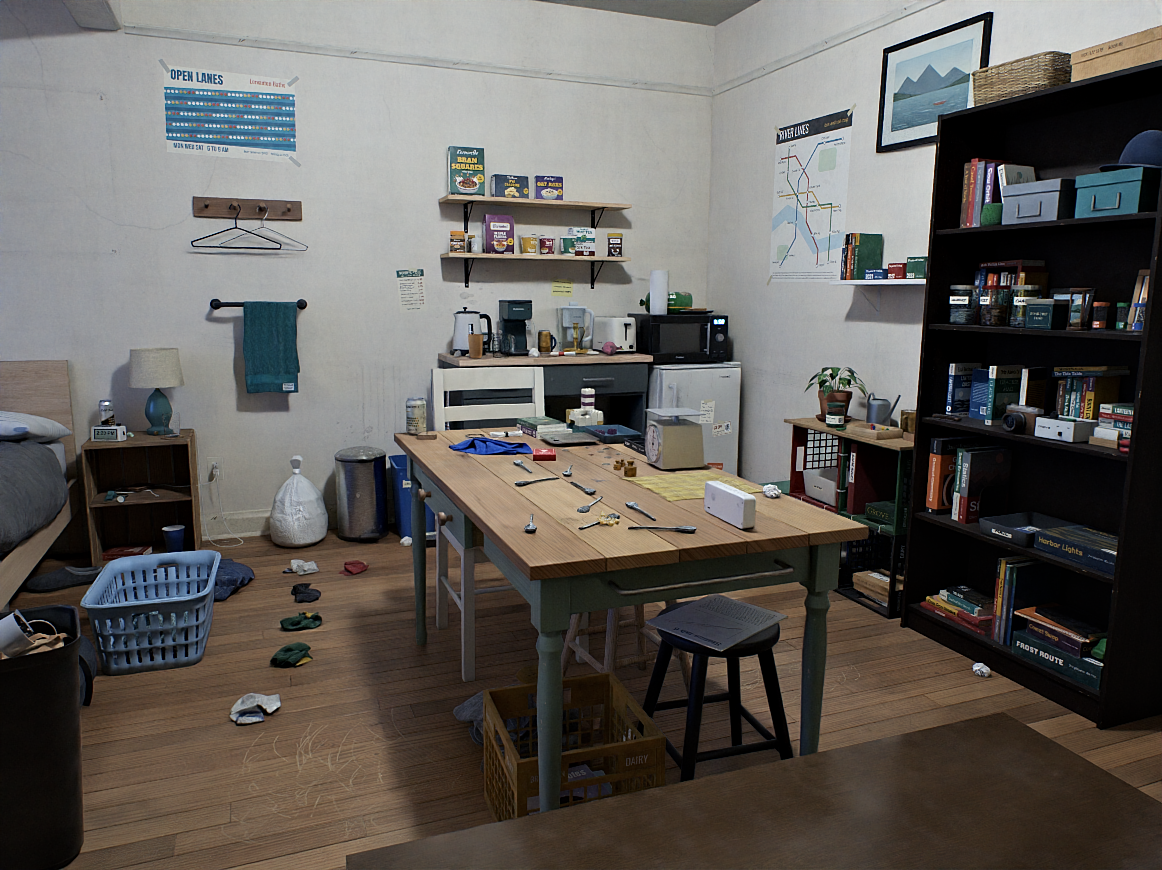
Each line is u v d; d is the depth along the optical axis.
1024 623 2.740
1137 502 2.284
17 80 3.571
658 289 4.406
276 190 4.012
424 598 2.890
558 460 2.410
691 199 4.829
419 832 1.905
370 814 1.969
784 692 2.590
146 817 1.950
